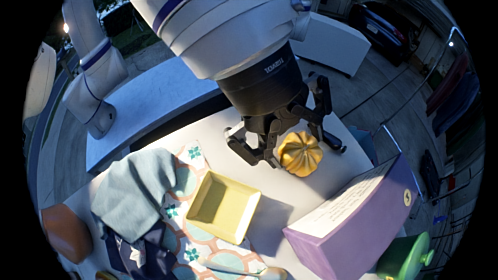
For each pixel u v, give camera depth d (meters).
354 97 1.428
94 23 0.146
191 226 0.179
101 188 0.159
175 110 0.512
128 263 0.099
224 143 0.251
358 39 1.099
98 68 0.264
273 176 0.228
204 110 0.803
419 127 1.359
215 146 0.247
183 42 0.068
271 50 0.084
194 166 0.226
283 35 0.076
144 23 3.002
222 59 0.077
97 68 0.260
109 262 0.098
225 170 0.228
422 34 2.385
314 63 1.624
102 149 0.393
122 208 0.152
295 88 0.113
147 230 0.148
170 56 1.655
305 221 0.163
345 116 1.267
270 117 0.150
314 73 0.154
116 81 0.372
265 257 0.164
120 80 0.391
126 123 0.462
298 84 0.115
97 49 0.218
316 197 0.212
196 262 0.150
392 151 1.103
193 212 0.180
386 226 0.082
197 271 0.142
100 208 0.132
